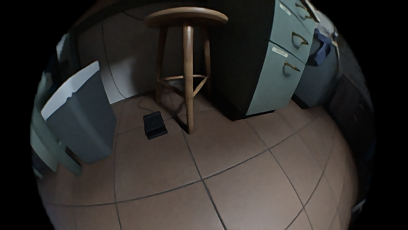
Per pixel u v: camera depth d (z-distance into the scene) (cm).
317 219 20.0
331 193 25.7
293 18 10.2
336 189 25.9
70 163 20.8
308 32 13.9
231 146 43.9
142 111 55.1
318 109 93.8
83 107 18.8
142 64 53.8
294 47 21.5
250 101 38.5
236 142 45.4
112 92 56.0
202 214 27.7
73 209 15.0
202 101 63.0
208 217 27.2
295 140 49.1
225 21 21.4
